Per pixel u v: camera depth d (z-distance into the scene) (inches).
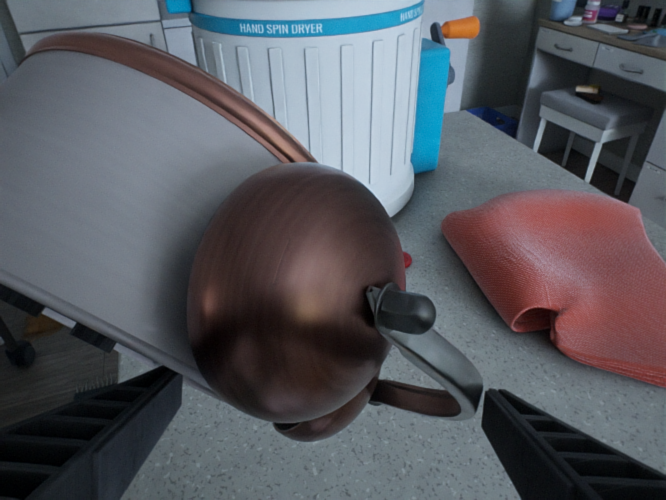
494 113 115.12
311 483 12.32
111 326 3.27
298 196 3.07
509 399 4.36
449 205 23.57
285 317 2.85
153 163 3.68
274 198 3.04
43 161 3.52
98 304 3.28
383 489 12.14
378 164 20.26
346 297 3.03
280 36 16.37
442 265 19.66
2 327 56.90
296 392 3.05
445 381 3.74
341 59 16.97
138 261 3.46
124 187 3.56
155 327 3.44
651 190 75.77
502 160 27.56
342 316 3.02
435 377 3.73
